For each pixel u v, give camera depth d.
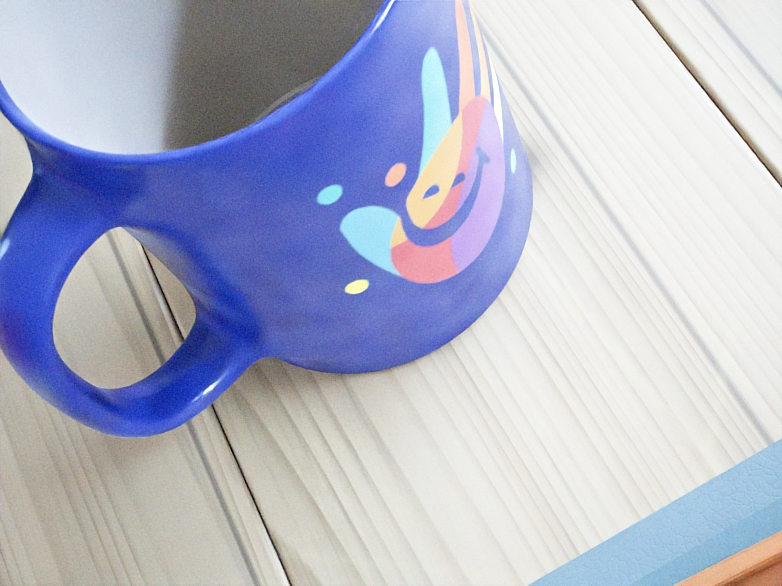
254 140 0.181
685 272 0.259
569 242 0.270
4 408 0.294
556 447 0.252
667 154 0.272
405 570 0.250
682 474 0.243
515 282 0.269
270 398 0.275
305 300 0.231
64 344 0.297
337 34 0.283
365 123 0.192
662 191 0.268
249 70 0.284
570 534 0.244
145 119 0.261
